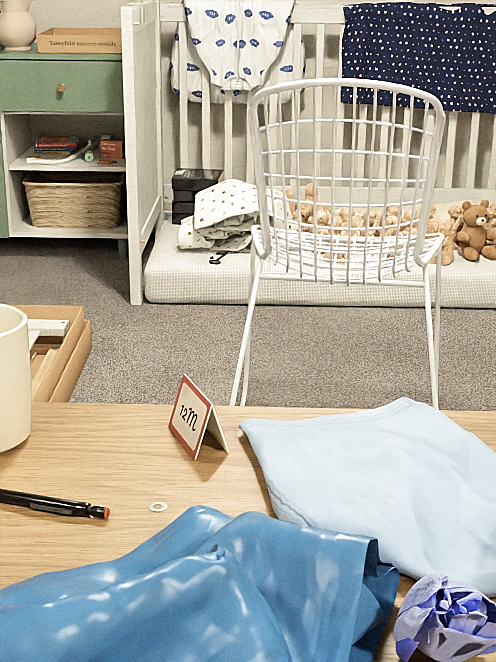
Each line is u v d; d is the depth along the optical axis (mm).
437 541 623
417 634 517
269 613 485
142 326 3079
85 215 3697
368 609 537
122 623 449
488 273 3203
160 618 465
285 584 535
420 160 1931
